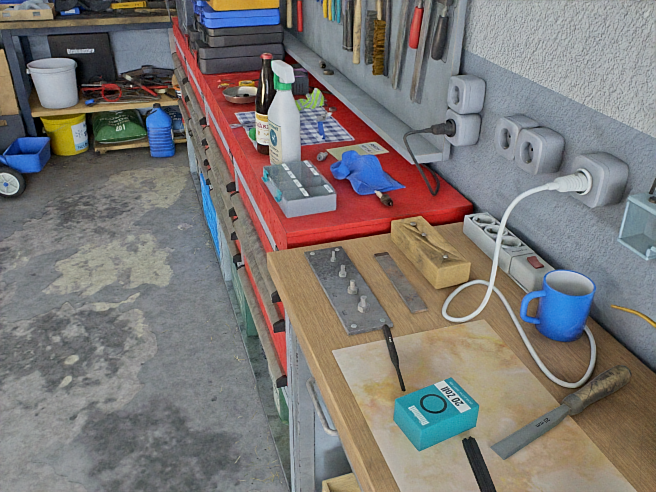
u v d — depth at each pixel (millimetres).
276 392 1990
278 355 1594
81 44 4114
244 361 2284
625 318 990
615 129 949
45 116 3950
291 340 1409
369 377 917
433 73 1427
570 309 956
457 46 1319
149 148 4144
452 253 1146
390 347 960
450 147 1470
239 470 1858
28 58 4179
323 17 2148
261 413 2059
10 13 3507
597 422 844
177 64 3182
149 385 2173
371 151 1650
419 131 1317
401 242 1229
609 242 998
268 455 1907
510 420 845
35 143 3670
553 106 1082
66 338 2401
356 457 798
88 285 2719
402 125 1601
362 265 1192
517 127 1113
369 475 766
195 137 2759
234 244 2090
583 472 771
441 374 924
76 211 3338
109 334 2422
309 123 1840
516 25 1151
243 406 2086
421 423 786
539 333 1012
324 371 930
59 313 2540
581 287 1005
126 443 1947
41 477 1839
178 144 4212
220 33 2257
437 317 1048
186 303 2601
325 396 918
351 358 954
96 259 2908
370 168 1449
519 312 1062
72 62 3904
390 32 1624
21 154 3659
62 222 3228
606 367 941
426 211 1349
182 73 3020
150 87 4141
